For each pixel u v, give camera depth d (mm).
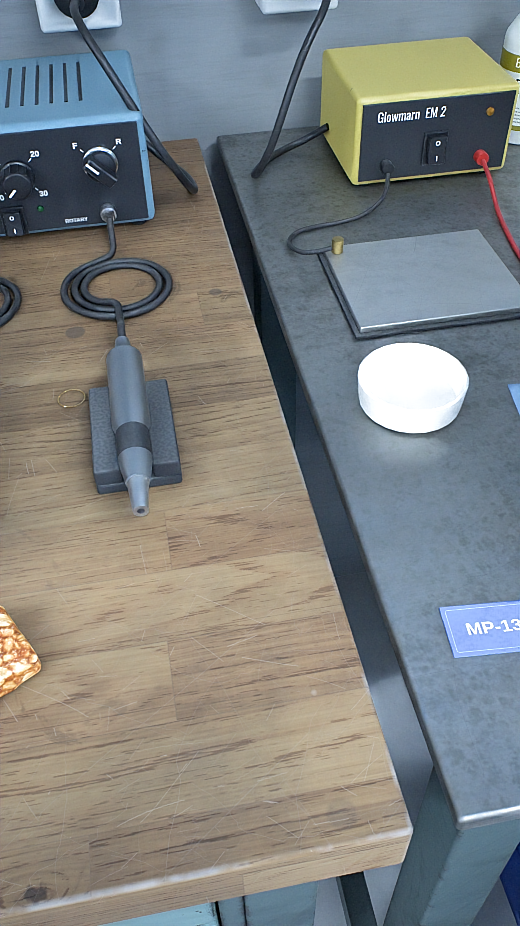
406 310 600
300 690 392
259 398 546
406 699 1308
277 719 382
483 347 579
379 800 354
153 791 359
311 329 600
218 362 575
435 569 442
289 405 1033
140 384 504
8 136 633
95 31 768
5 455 513
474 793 355
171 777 364
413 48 770
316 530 463
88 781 363
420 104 699
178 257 675
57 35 764
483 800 353
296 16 791
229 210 924
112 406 492
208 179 774
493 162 751
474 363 567
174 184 768
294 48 811
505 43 765
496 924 1076
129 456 458
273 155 794
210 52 800
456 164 745
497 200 731
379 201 713
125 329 605
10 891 332
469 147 736
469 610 421
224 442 516
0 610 413
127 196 686
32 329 608
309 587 435
